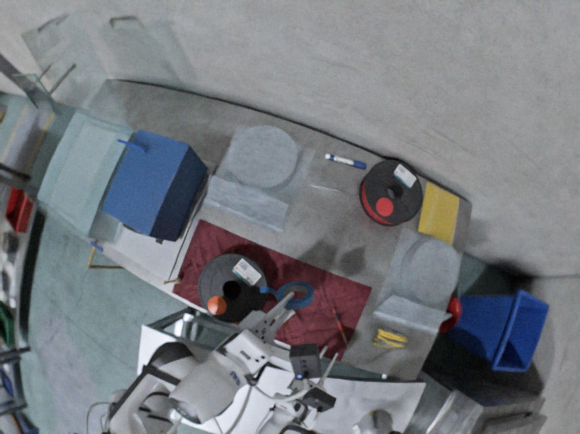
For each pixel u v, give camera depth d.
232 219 0.818
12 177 1.654
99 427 1.257
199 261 0.796
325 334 0.755
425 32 0.348
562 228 0.571
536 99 0.296
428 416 0.837
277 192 0.830
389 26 0.380
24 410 1.163
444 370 1.146
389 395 0.858
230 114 0.879
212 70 0.765
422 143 0.711
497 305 1.011
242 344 0.397
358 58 0.510
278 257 0.796
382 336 0.737
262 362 0.390
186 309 1.419
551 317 0.859
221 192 0.832
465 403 0.682
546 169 0.435
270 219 0.816
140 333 1.432
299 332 0.758
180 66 0.785
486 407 0.561
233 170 0.844
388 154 0.873
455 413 0.697
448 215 0.806
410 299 0.768
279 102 0.839
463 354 1.368
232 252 0.800
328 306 0.770
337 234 0.807
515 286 1.384
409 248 0.796
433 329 0.747
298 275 0.787
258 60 0.650
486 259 1.408
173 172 0.636
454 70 0.396
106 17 0.524
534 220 0.681
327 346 0.748
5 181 0.980
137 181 0.634
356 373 1.383
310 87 0.697
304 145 0.855
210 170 0.832
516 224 0.799
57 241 1.535
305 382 0.371
